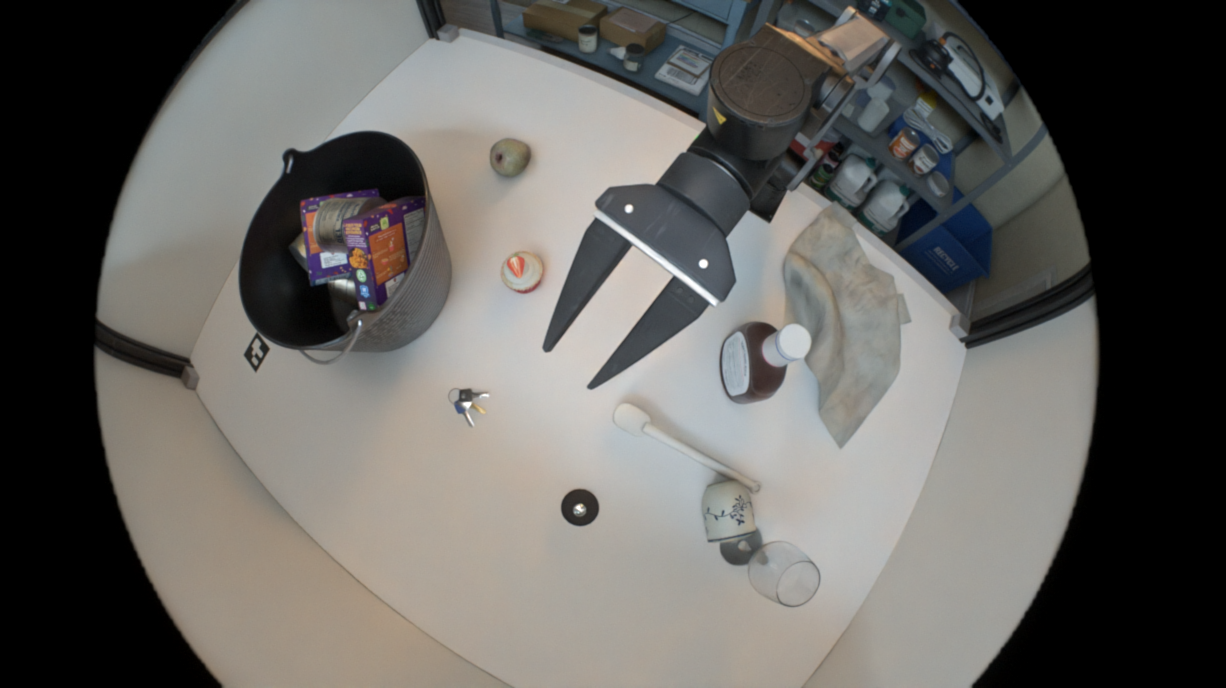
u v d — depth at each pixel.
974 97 0.659
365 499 0.632
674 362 0.683
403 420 0.659
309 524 0.618
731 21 0.959
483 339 0.686
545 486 0.644
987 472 0.480
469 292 0.700
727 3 0.904
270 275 0.537
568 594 0.611
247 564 0.411
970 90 0.678
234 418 0.649
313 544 0.600
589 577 0.617
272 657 0.289
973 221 1.287
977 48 0.583
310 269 0.523
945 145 1.033
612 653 0.591
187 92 0.307
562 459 0.652
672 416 0.667
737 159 0.250
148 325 0.496
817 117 0.241
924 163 1.000
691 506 0.640
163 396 0.513
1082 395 0.257
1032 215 0.917
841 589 0.609
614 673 0.583
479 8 1.816
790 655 0.585
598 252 0.292
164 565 0.223
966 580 0.389
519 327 0.690
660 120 0.774
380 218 0.467
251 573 0.402
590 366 0.680
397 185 0.623
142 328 0.476
